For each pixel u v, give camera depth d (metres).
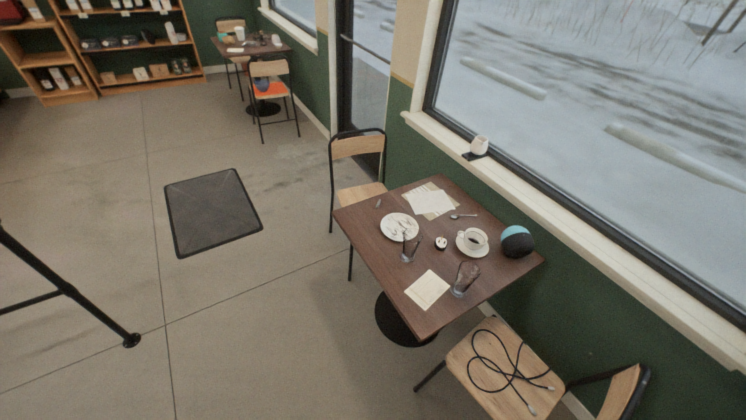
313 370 1.527
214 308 1.729
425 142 1.799
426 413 1.423
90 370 1.449
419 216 1.357
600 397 1.309
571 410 1.463
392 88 1.910
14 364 1.440
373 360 1.583
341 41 2.469
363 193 1.882
